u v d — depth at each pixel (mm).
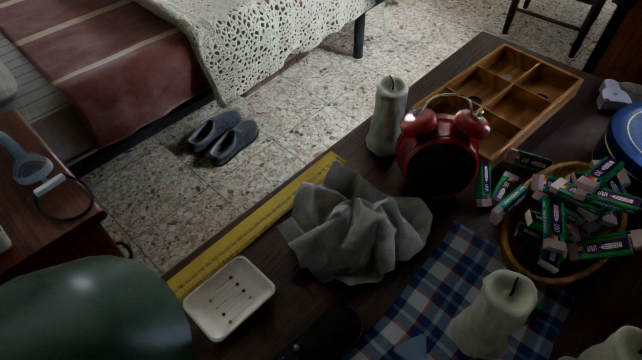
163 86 1288
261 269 511
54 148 1177
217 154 1672
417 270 507
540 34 2225
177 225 1473
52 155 894
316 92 1940
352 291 490
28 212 797
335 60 2102
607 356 347
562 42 2173
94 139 1211
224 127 1732
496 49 747
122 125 1245
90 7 1454
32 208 803
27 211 798
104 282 204
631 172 539
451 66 773
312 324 440
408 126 498
